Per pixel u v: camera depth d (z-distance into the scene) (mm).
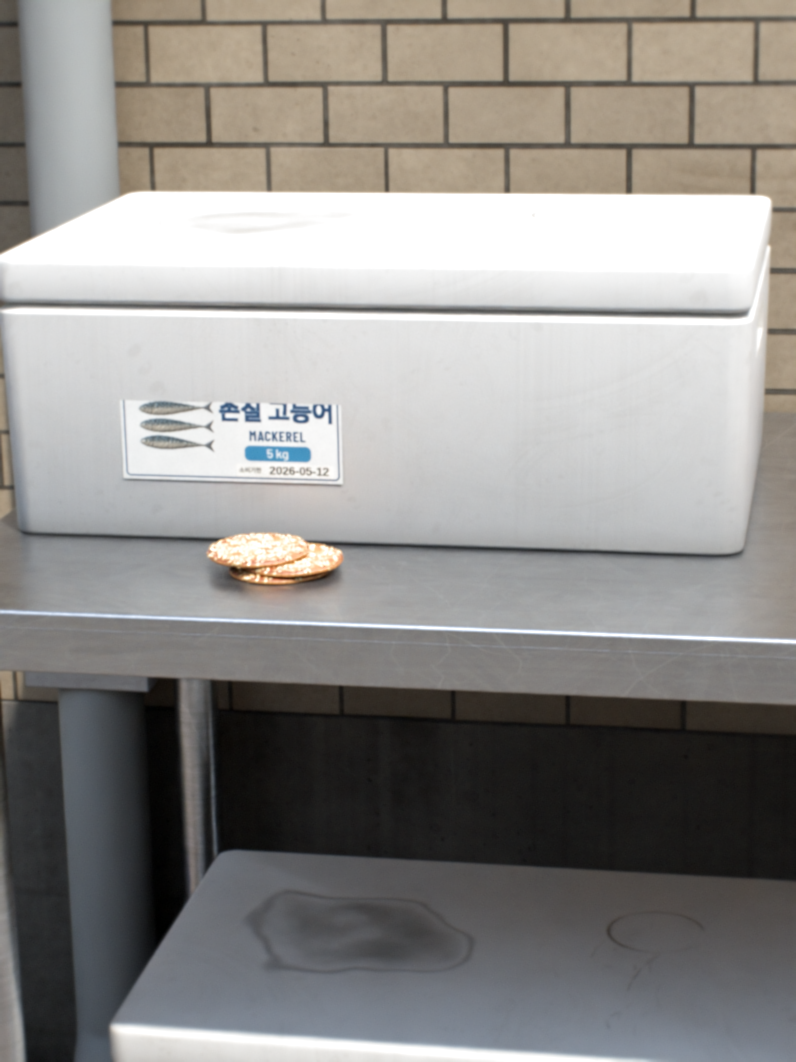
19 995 1627
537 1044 1700
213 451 1637
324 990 1786
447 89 2009
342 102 2027
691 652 1440
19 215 2103
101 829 2138
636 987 1782
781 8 1944
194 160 2063
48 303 1635
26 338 1638
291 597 1528
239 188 2062
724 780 2118
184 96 2050
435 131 2020
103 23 1974
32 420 1654
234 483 1641
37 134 1986
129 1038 1732
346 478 1626
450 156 2023
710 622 1463
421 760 2164
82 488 1662
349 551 1625
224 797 2209
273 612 1498
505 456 1602
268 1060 1717
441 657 1469
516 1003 1761
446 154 2023
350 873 1990
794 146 1970
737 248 1610
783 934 1863
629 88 1982
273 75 2031
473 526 1619
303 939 1871
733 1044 1694
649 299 1555
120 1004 2184
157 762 2211
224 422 1630
